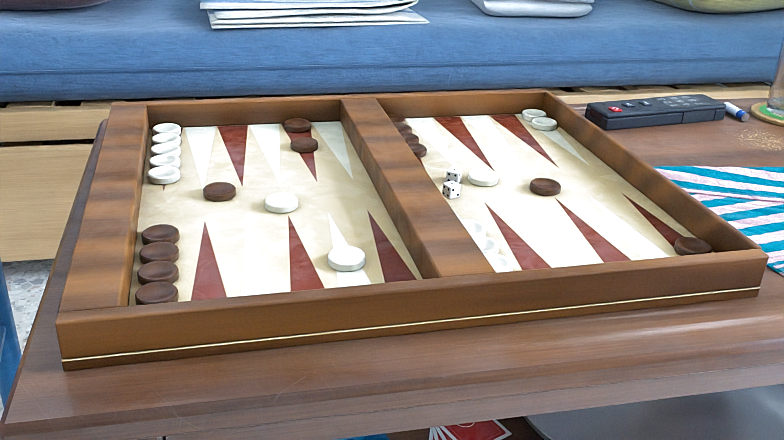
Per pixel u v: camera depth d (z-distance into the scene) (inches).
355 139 29.59
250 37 48.73
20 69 45.83
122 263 19.47
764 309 21.37
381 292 18.81
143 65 47.32
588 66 54.06
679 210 25.18
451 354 18.90
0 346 32.01
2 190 47.59
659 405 32.89
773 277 23.00
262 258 22.09
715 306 21.41
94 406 16.67
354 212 25.01
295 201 24.93
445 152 30.10
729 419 32.27
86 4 49.31
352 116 30.38
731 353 19.74
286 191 26.24
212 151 29.16
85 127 47.87
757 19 59.36
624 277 20.43
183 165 27.85
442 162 29.17
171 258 21.47
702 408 32.83
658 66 55.30
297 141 29.81
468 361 18.68
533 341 19.54
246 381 17.64
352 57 50.08
